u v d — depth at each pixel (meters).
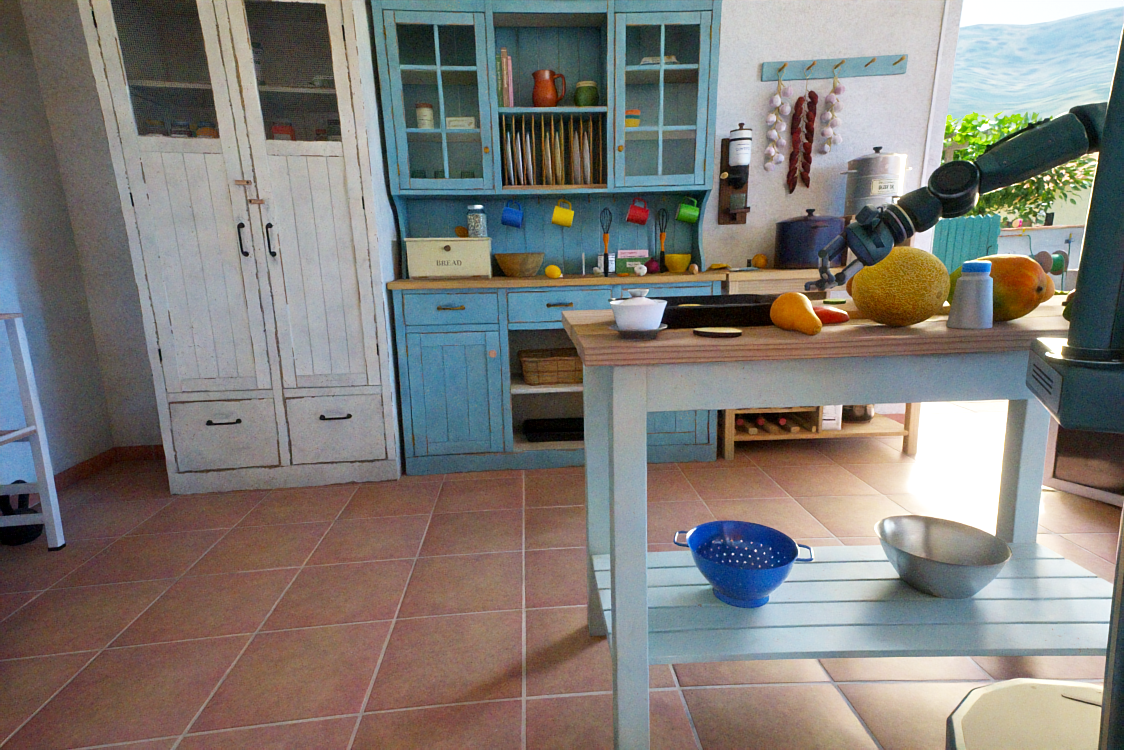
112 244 3.150
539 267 3.126
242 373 2.797
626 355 1.064
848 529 2.371
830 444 3.330
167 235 2.672
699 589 1.524
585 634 1.761
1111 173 0.814
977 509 2.548
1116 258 0.822
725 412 3.071
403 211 3.078
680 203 3.109
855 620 1.410
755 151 3.267
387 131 2.862
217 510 2.690
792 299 1.154
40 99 3.005
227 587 2.085
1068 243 9.892
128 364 3.260
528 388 2.995
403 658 1.690
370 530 2.437
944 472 2.933
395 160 2.887
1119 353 0.838
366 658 1.698
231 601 2.003
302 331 2.779
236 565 2.222
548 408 3.431
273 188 2.662
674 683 1.572
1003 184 1.030
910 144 3.316
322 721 1.494
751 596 1.425
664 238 3.112
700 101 2.930
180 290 2.716
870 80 3.243
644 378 1.104
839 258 3.063
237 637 1.822
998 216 8.693
